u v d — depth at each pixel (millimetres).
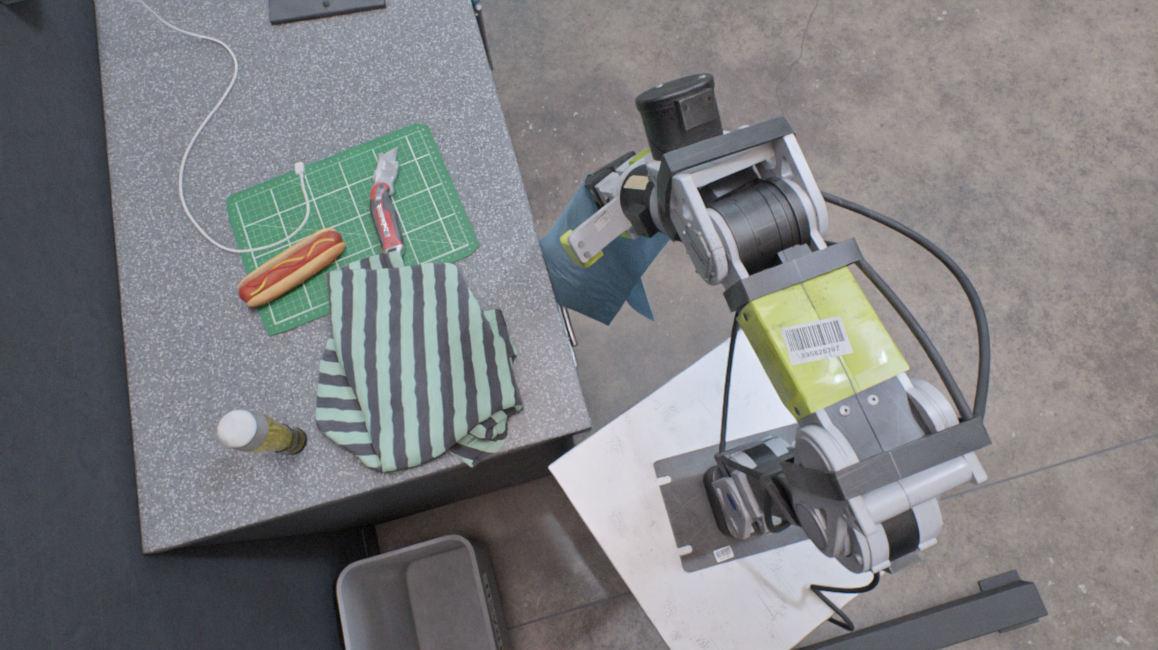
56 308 740
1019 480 1636
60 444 691
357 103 934
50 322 725
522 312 842
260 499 784
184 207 889
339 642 1248
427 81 942
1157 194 1844
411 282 845
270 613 1024
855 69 1976
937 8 2032
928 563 1586
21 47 801
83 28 948
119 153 919
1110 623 1542
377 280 844
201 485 789
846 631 1548
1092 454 1649
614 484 759
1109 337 1732
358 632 1260
